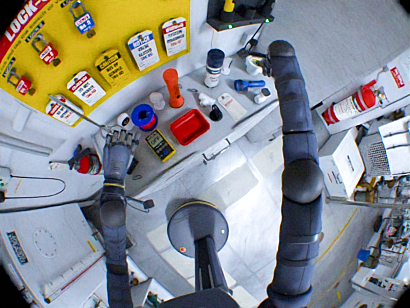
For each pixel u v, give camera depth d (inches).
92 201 48.49
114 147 12.78
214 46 22.16
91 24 6.26
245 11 14.32
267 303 7.73
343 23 9.20
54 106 9.87
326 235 59.41
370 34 6.50
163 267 49.77
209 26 17.01
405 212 37.94
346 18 8.13
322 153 60.19
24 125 7.03
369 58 9.16
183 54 19.70
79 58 8.98
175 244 43.20
